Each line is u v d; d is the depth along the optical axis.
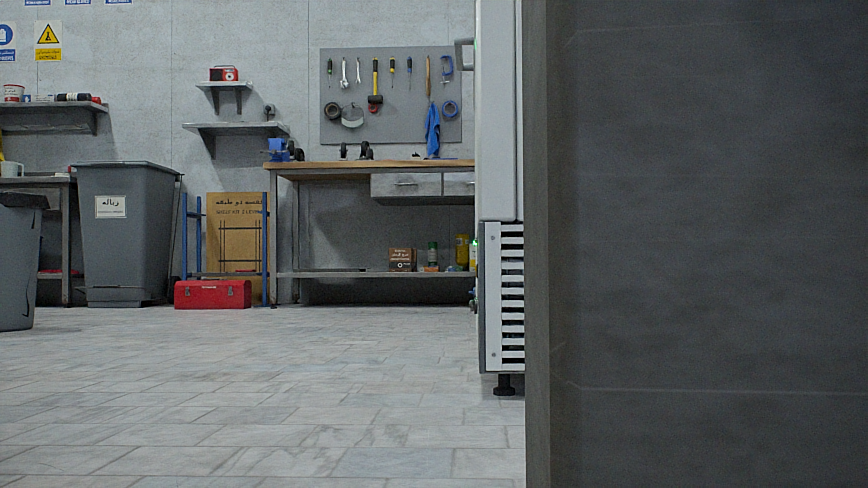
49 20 5.396
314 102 5.282
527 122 0.146
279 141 4.511
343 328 3.090
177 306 4.537
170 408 1.357
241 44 5.320
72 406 1.383
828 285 0.102
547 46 0.109
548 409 0.109
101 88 5.367
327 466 0.956
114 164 4.716
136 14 5.365
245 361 2.028
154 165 4.805
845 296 0.102
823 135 0.102
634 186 0.104
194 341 2.585
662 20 0.104
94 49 5.376
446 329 3.010
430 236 5.217
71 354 2.218
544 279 0.114
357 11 5.281
